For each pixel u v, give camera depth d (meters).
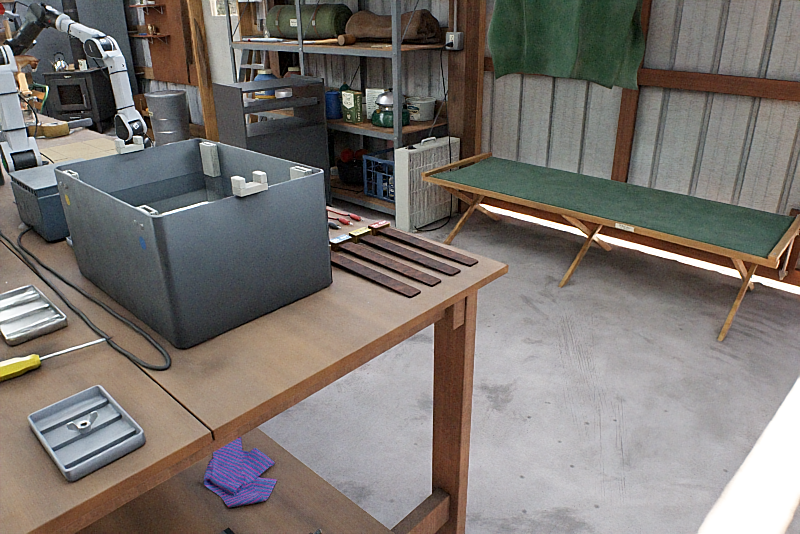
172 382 0.845
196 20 5.710
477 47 3.671
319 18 4.174
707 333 2.560
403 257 1.240
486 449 1.919
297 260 1.045
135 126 1.964
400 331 0.993
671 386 2.211
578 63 2.686
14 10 1.884
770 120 2.790
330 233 1.386
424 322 1.130
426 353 2.453
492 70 3.754
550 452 1.899
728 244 2.415
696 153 3.096
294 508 1.366
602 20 2.597
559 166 3.685
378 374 2.318
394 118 3.548
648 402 2.126
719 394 2.157
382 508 1.697
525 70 2.828
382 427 2.027
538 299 2.881
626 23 2.503
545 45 2.795
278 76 4.727
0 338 0.959
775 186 2.870
